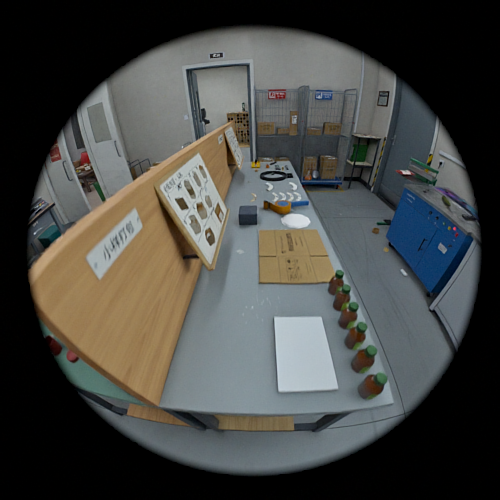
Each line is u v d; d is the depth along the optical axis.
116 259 0.355
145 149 3.776
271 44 2.684
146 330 0.447
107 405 0.900
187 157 0.722
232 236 1.090
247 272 0.861
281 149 3.728
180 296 0.656
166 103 3.267
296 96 3.186
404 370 1.173
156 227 0.507
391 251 2.179
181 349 0.596
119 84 2.985
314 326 0.636
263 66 2.912
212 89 6.379
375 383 0.419
